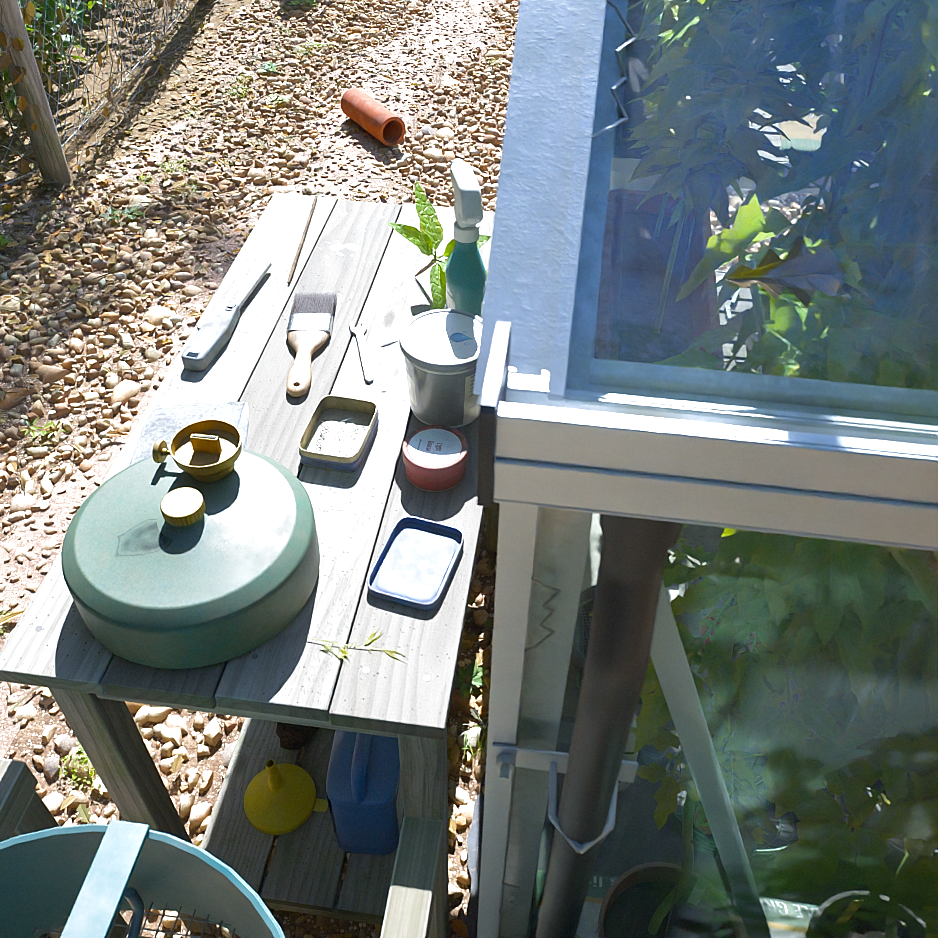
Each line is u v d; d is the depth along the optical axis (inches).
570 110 14.47
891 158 26.27
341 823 51.14
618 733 16.55
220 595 33.54
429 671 35.20
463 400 43.80
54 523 82.26
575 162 13.78
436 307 51.21
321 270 54.98
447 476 41.30
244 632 34.45
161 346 101.82
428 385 43.04
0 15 110.19
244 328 50.72
